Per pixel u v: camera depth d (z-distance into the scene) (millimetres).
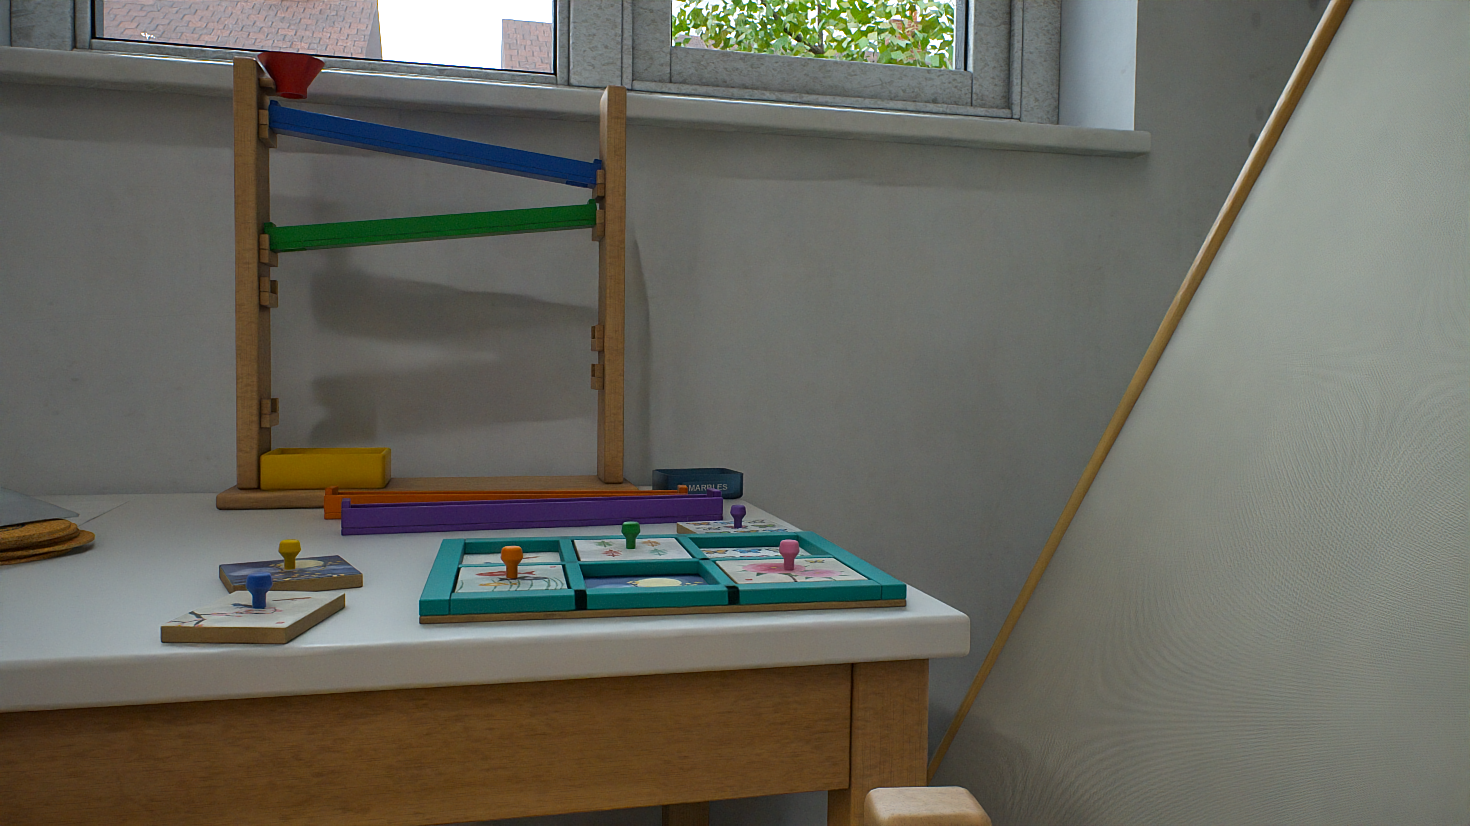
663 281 1091
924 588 1177
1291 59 1259
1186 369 837
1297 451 694
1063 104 1358
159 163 975
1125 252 1218
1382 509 609
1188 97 1229
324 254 1012
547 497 844
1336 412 672
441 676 471
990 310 1181
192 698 447
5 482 957
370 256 1022
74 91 955
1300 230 768
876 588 543
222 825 468
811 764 534
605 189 956
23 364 956
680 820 1042
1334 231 730
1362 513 625
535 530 781
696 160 1094
